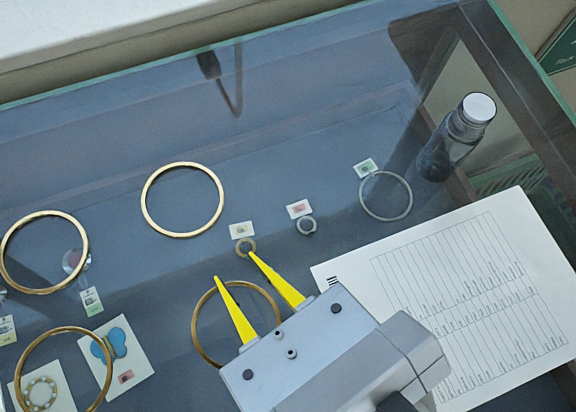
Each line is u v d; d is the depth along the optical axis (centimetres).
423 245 44.0
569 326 42.0
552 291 43.1
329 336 28.0
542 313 42.3
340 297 29.4
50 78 49.5
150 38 49.9
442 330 41.4
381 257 43.4
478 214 45.4
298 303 32.6
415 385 21.0
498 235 44.7
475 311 42.1
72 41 46.8
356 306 28.7
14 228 42.3
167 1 48.6
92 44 48.0
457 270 43.3
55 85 50.6
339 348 27.3
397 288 42.5
